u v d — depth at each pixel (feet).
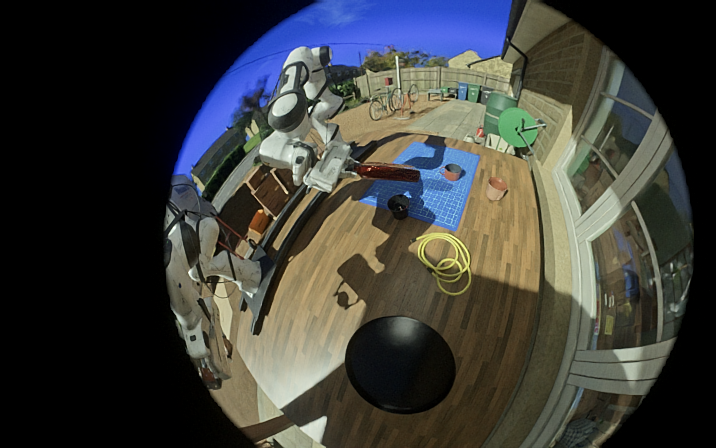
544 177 2.748
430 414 0.850
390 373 1.060
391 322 1.305
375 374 1.043
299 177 0.837
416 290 1.481
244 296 1.083
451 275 1.521
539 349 1.341
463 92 15.646
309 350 1.083
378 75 16.187
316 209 1.999
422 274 1.558
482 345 1.212
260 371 0.678
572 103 1.188
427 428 0.747
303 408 0.625
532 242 1.737
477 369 1.094
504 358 1.125
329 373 0.993
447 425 0.765
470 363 1.130
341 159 1.097
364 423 0.719
